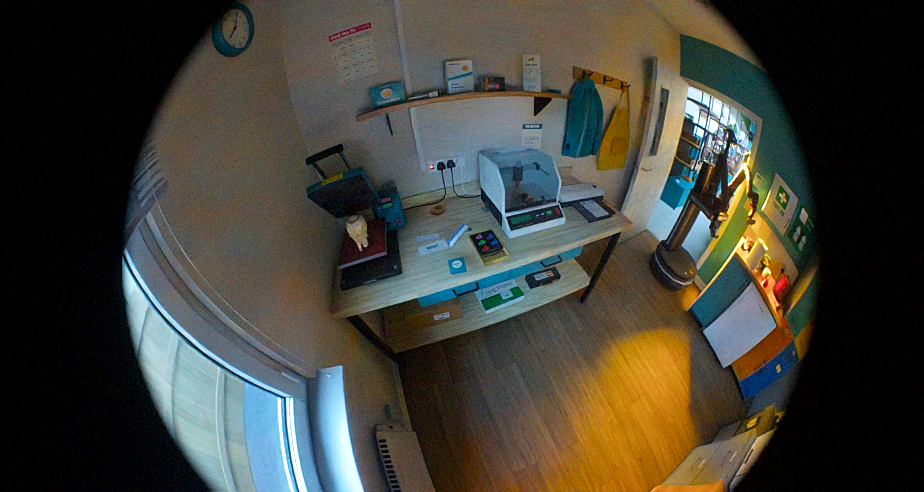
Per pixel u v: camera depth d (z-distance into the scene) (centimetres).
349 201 81.6
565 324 160.7
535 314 170.2
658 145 131.3
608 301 169.7
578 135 118.8
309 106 68.0
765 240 58.2
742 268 74.2
